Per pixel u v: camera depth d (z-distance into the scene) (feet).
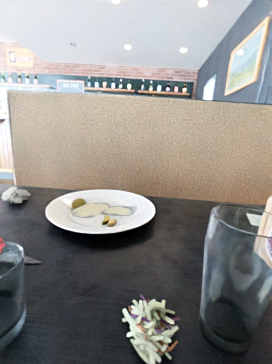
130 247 1.247
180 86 16.190
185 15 8.672
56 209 1.573
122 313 0.788
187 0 7.711
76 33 11.007
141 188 3.919
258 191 3.785
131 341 0.674
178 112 3.498
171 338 0.704
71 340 0.675
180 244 1.318
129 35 10.828
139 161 3.764
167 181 3.849
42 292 0.861
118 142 3.686
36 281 0.919
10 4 8.812
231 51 9.098
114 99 3.518
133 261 1.114
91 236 1.342
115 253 1.175
